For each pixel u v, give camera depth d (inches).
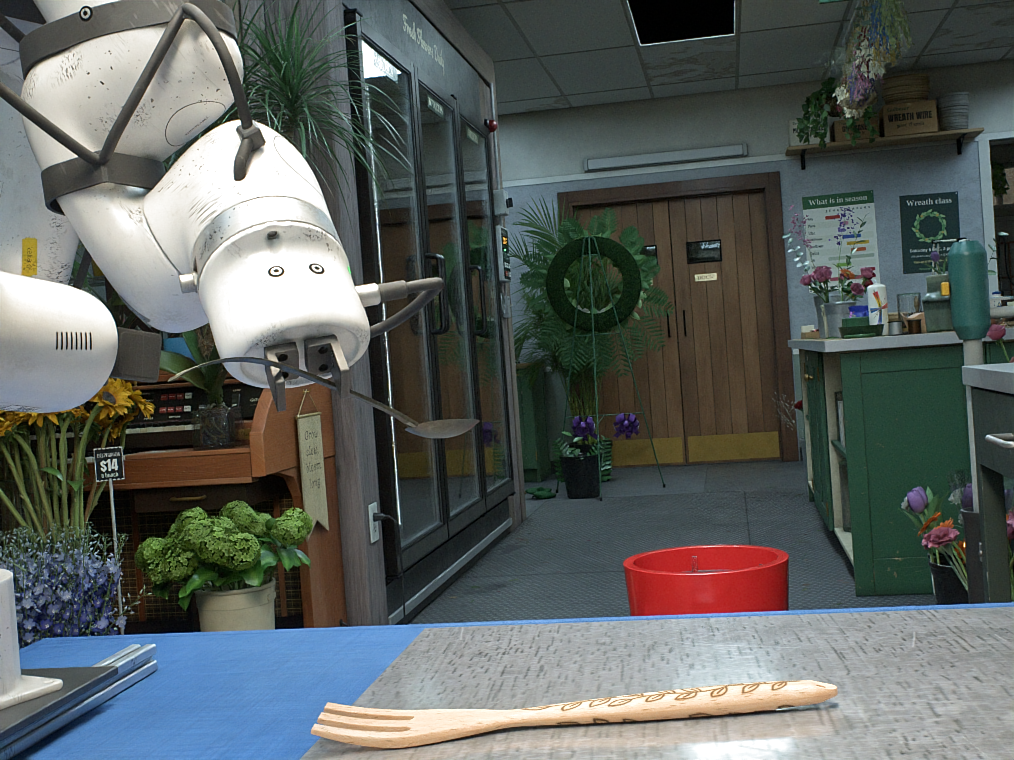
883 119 333.12
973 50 322.62
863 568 167.03
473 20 259.63
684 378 359.25
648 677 31.07
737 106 351.09
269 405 131.20
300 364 23.46
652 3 255.28
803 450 273.40
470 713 27.94
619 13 262.42
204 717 30.46
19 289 17.59
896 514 166.16
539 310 329.30
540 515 272.60
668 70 320.74
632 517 258.87
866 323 184.45
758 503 267.85
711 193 354.19
